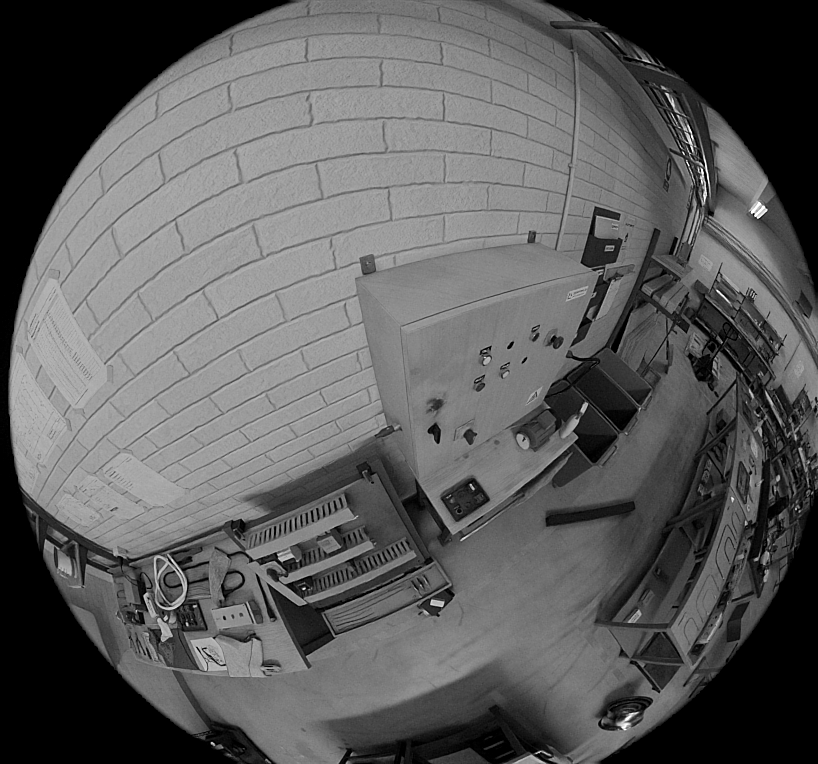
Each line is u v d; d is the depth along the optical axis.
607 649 0.814
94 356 0.200
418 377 0.439
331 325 0.544
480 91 0.252
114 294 0.189
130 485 0.405
